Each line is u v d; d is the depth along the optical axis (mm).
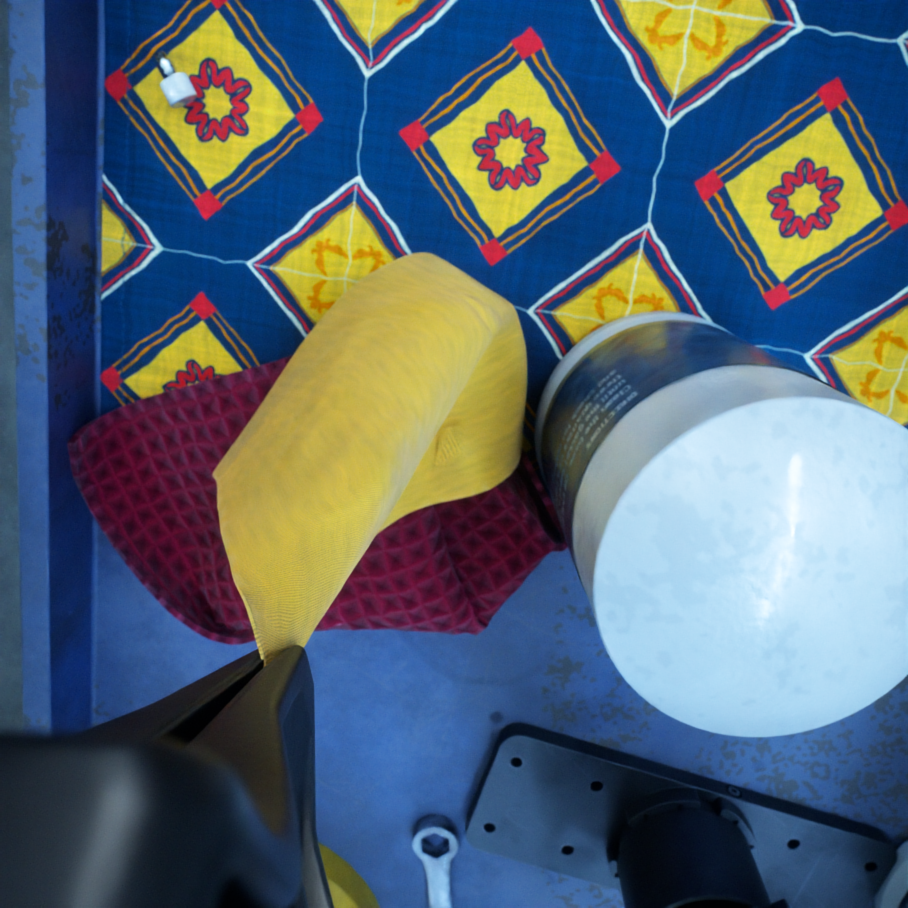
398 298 266
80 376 328
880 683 208
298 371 265
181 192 314
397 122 302
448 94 298
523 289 319
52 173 283
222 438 329
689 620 193
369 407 198
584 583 223
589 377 277
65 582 344
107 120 306
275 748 87
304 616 145
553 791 384
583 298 319
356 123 303
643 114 297
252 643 378
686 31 288
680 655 199
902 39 287
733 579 188
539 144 301
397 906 425
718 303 318
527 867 413
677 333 272
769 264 313
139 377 338
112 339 333
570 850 398
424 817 405
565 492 250
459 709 385
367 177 309
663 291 317
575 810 387
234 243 319
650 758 389
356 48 295
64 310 306
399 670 379
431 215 312
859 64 289
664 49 290
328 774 400
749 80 292
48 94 272
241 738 90
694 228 309
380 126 303
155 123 306
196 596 362
